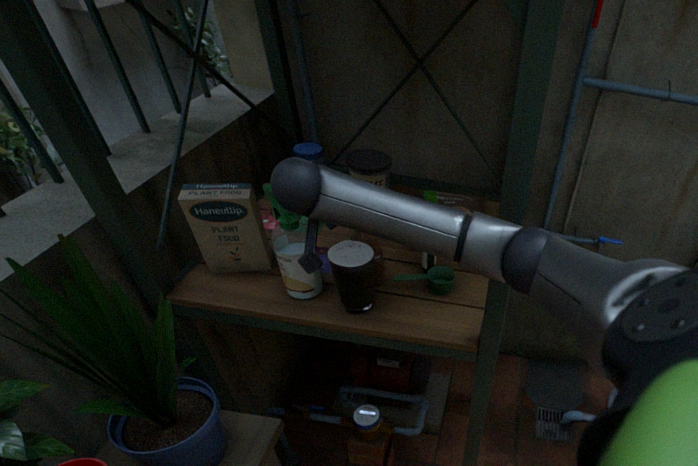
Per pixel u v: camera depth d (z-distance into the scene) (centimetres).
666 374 15.6
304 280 86.6
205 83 114.2
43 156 77.8
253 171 120.9
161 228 85.2
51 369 72.9
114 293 66.9
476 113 125.0
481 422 106.6
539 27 48.7
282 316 86.6
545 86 52.8
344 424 127.7
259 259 92.8
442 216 56.4
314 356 182.4
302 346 171.5
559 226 148.4
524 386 186.0
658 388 14.9
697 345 21.8
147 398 73.0
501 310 79.6
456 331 89.7
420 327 89.2
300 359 171.5
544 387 186.6
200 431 73.7
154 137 98.1
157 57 98.9
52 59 59.3
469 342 88.1
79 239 74.2
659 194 137.0
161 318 63.2
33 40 56.7
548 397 183.2
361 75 120.8
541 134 127.5
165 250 93.6
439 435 164.5
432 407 162.2
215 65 296.8
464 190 135.4
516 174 61.0
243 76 124.0
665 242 148.9
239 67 122.4
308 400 167.4
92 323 61.8
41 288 58.8
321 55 118.3
